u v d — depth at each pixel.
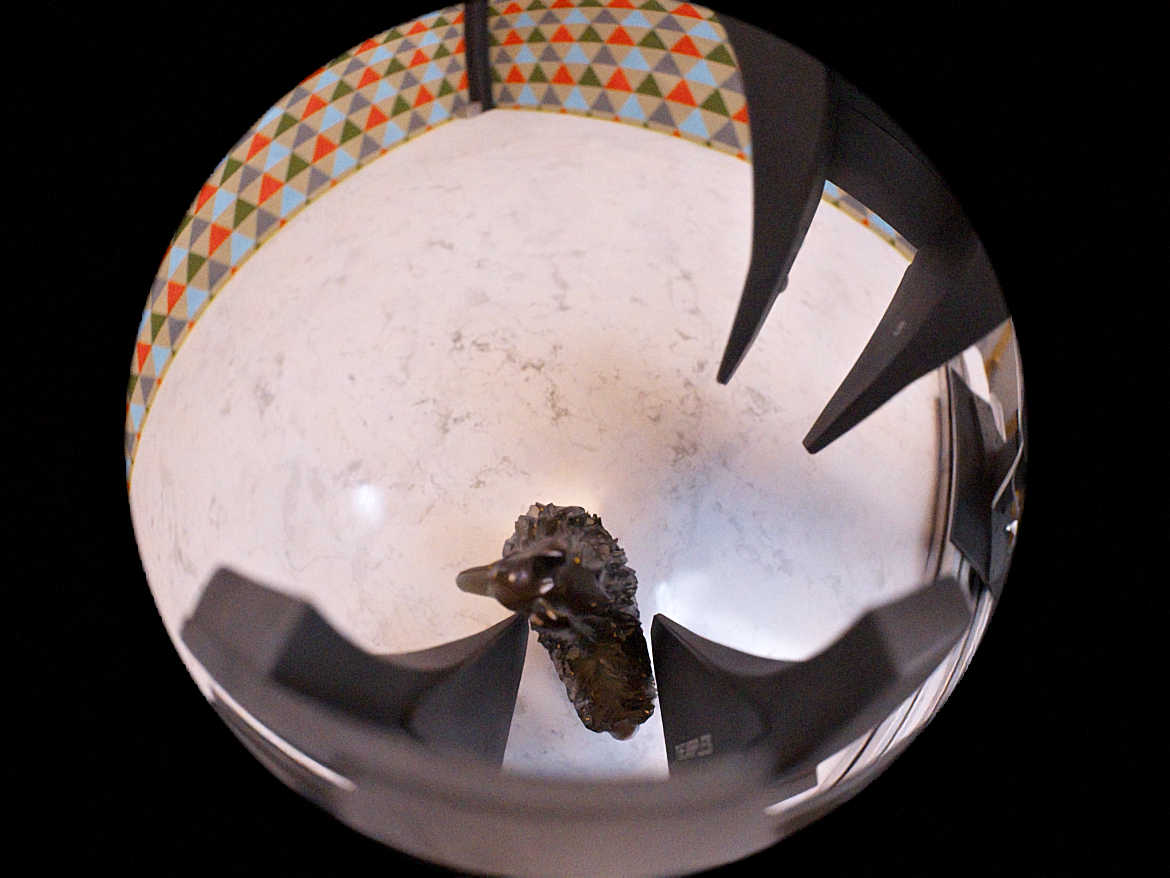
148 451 0.249
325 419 0.265
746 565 0.220
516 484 0.244
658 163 0.447
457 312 0.308
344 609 0.204
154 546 0.192
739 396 0.273
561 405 0.268
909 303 0.061
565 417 0.264
